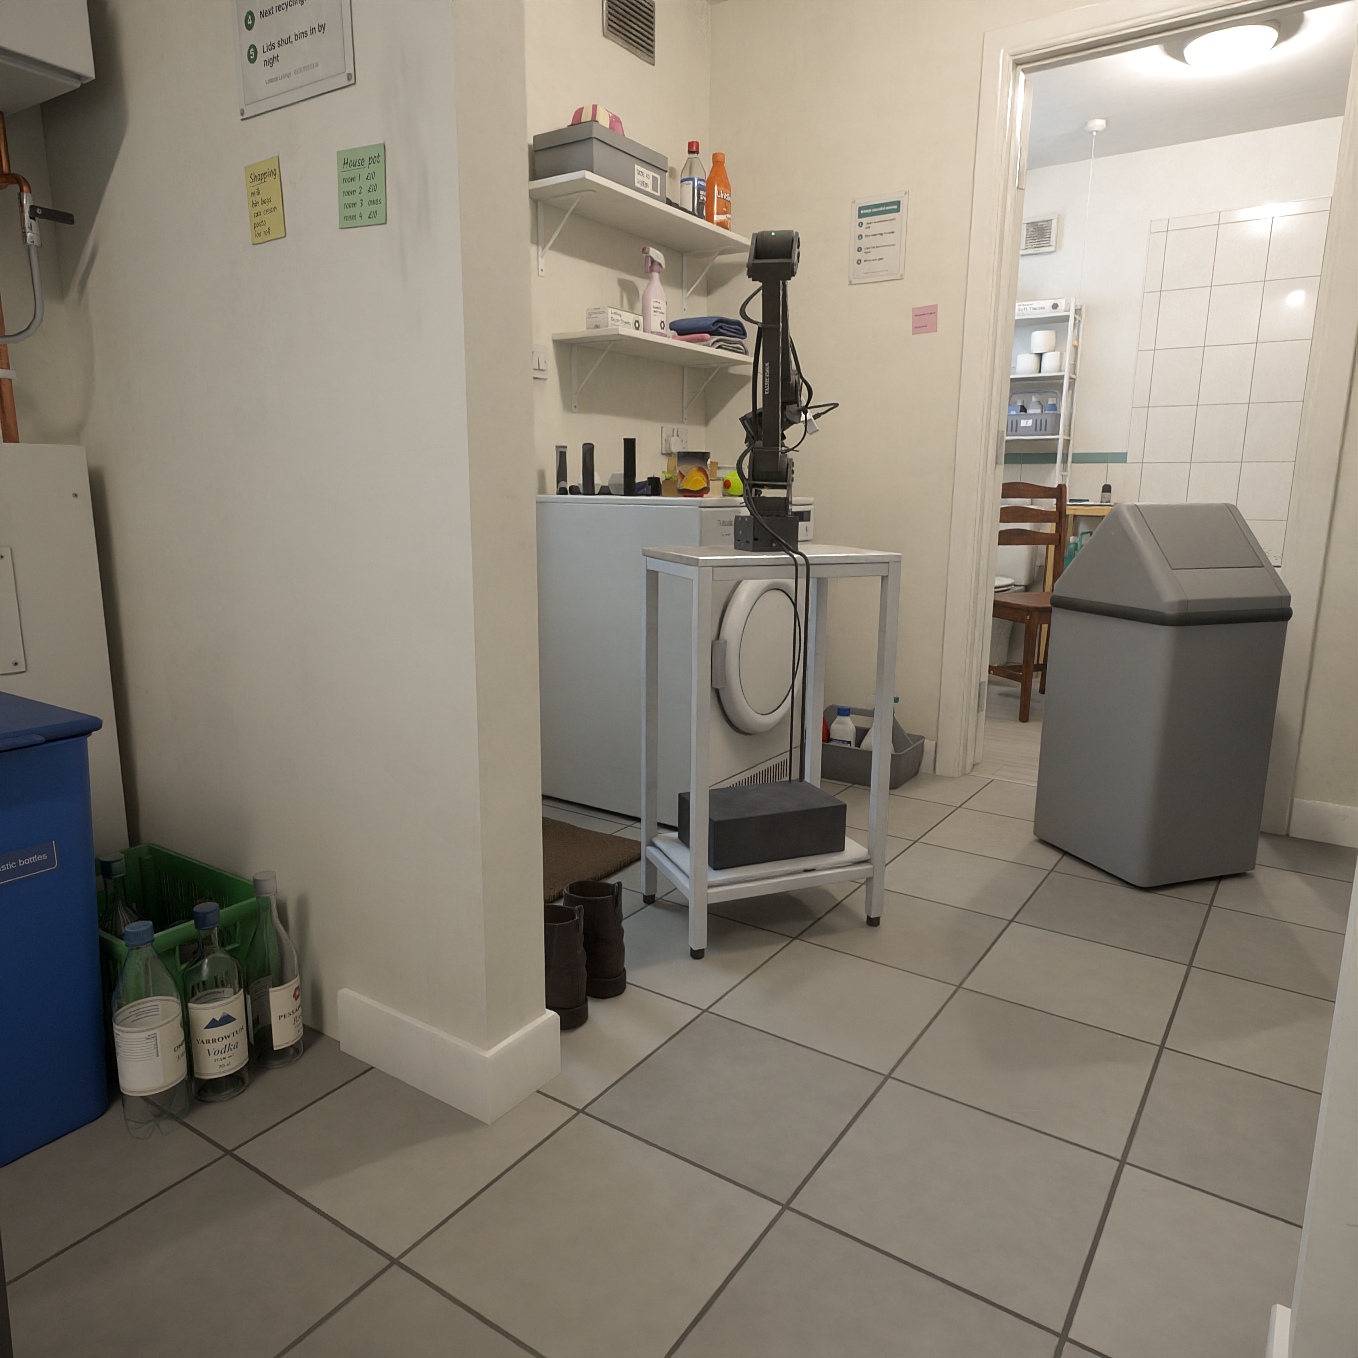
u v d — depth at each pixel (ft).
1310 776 8.240
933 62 9.004
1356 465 7.733
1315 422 7.805
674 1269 3.673
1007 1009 5.520
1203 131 13.579
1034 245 15.231
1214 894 7.129
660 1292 3.569
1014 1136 4.445
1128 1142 4.417
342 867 4.885
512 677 4.324
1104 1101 4.708
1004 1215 3.965
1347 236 7.502
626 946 6.216
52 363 5.470
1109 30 8.174
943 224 9.176
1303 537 7.957
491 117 3.854
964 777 9.927
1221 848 7.291
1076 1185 4.141
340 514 4.459
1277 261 13.631
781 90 9.845
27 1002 4.169
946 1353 3.337
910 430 9.658
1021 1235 3.862
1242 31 10.367
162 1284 3.595
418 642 4.304
